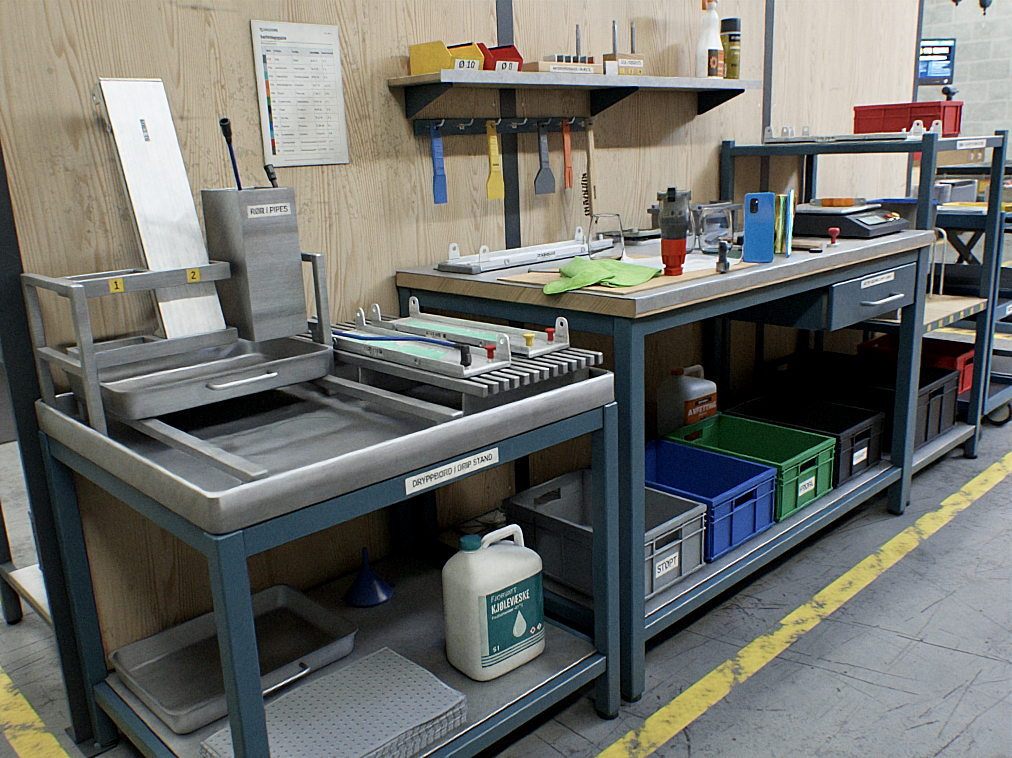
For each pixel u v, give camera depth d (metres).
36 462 1.742
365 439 1.545
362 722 1.589
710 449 2.543
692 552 2.152
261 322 1.721
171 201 1.687
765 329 3.575
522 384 1.590
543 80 2.241
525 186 2.538
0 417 4.373
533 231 2.588
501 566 1.767
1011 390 3.535
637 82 2.490
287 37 1.962
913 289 2.660
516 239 2.544
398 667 1.750
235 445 1.541
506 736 1.869
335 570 2.286
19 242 1.662
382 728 1.567
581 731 1.875
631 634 1.915
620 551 1.888
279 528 1.267
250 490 1.220
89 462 1.542
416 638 1.955
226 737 1.559
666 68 2.890
